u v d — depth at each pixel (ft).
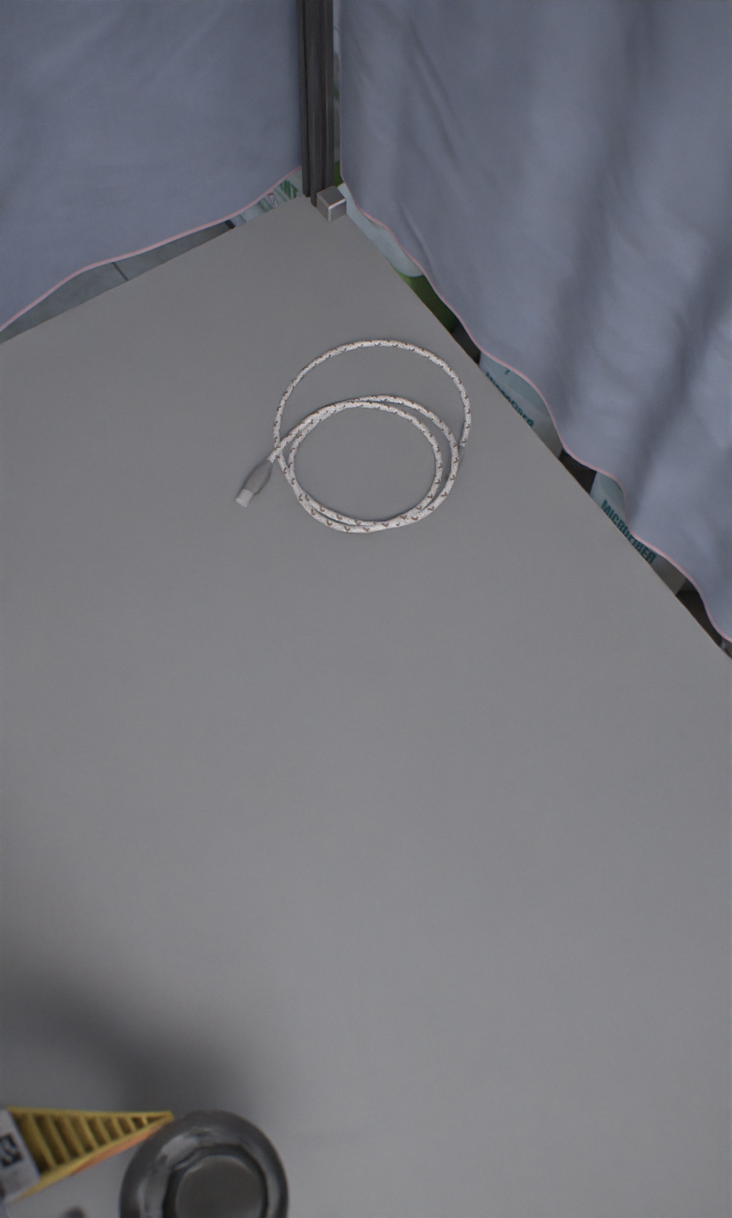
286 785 2.658
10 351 3.130
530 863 2.598
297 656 2.788
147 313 3.192
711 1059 2.439
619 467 2.954
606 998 2.484
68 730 2.700
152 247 3.279
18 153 2.805
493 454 3.033
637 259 2.394
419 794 2.657
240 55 2.919
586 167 2.446
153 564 2.880
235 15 2.817
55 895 2.545
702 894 2.579
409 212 3.152
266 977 2.485
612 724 2.737
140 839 2.600
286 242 3.305
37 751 2.677
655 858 2.609
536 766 2.690
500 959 2.512
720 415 2.424
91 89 2.763
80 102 2.782
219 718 2.720
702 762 2.704
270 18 2.918
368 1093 2.396
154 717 2.717
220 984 2.477
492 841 2.616
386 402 3.091
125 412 3.059
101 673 2.759
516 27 2.343
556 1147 2.363
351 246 3.305
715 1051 2.445
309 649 2.797
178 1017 2.448
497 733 2.721
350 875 2.578
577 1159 2.355
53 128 2.814
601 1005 2.478
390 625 2.827
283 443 2.995
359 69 2.956
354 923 2.536
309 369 3.114
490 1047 2.438
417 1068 2.418
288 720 2.722
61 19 2.582
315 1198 2.315
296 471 2.998
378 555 2.904
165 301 3.210
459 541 2.926
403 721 2.728
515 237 2.752
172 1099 2.383
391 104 2.951
